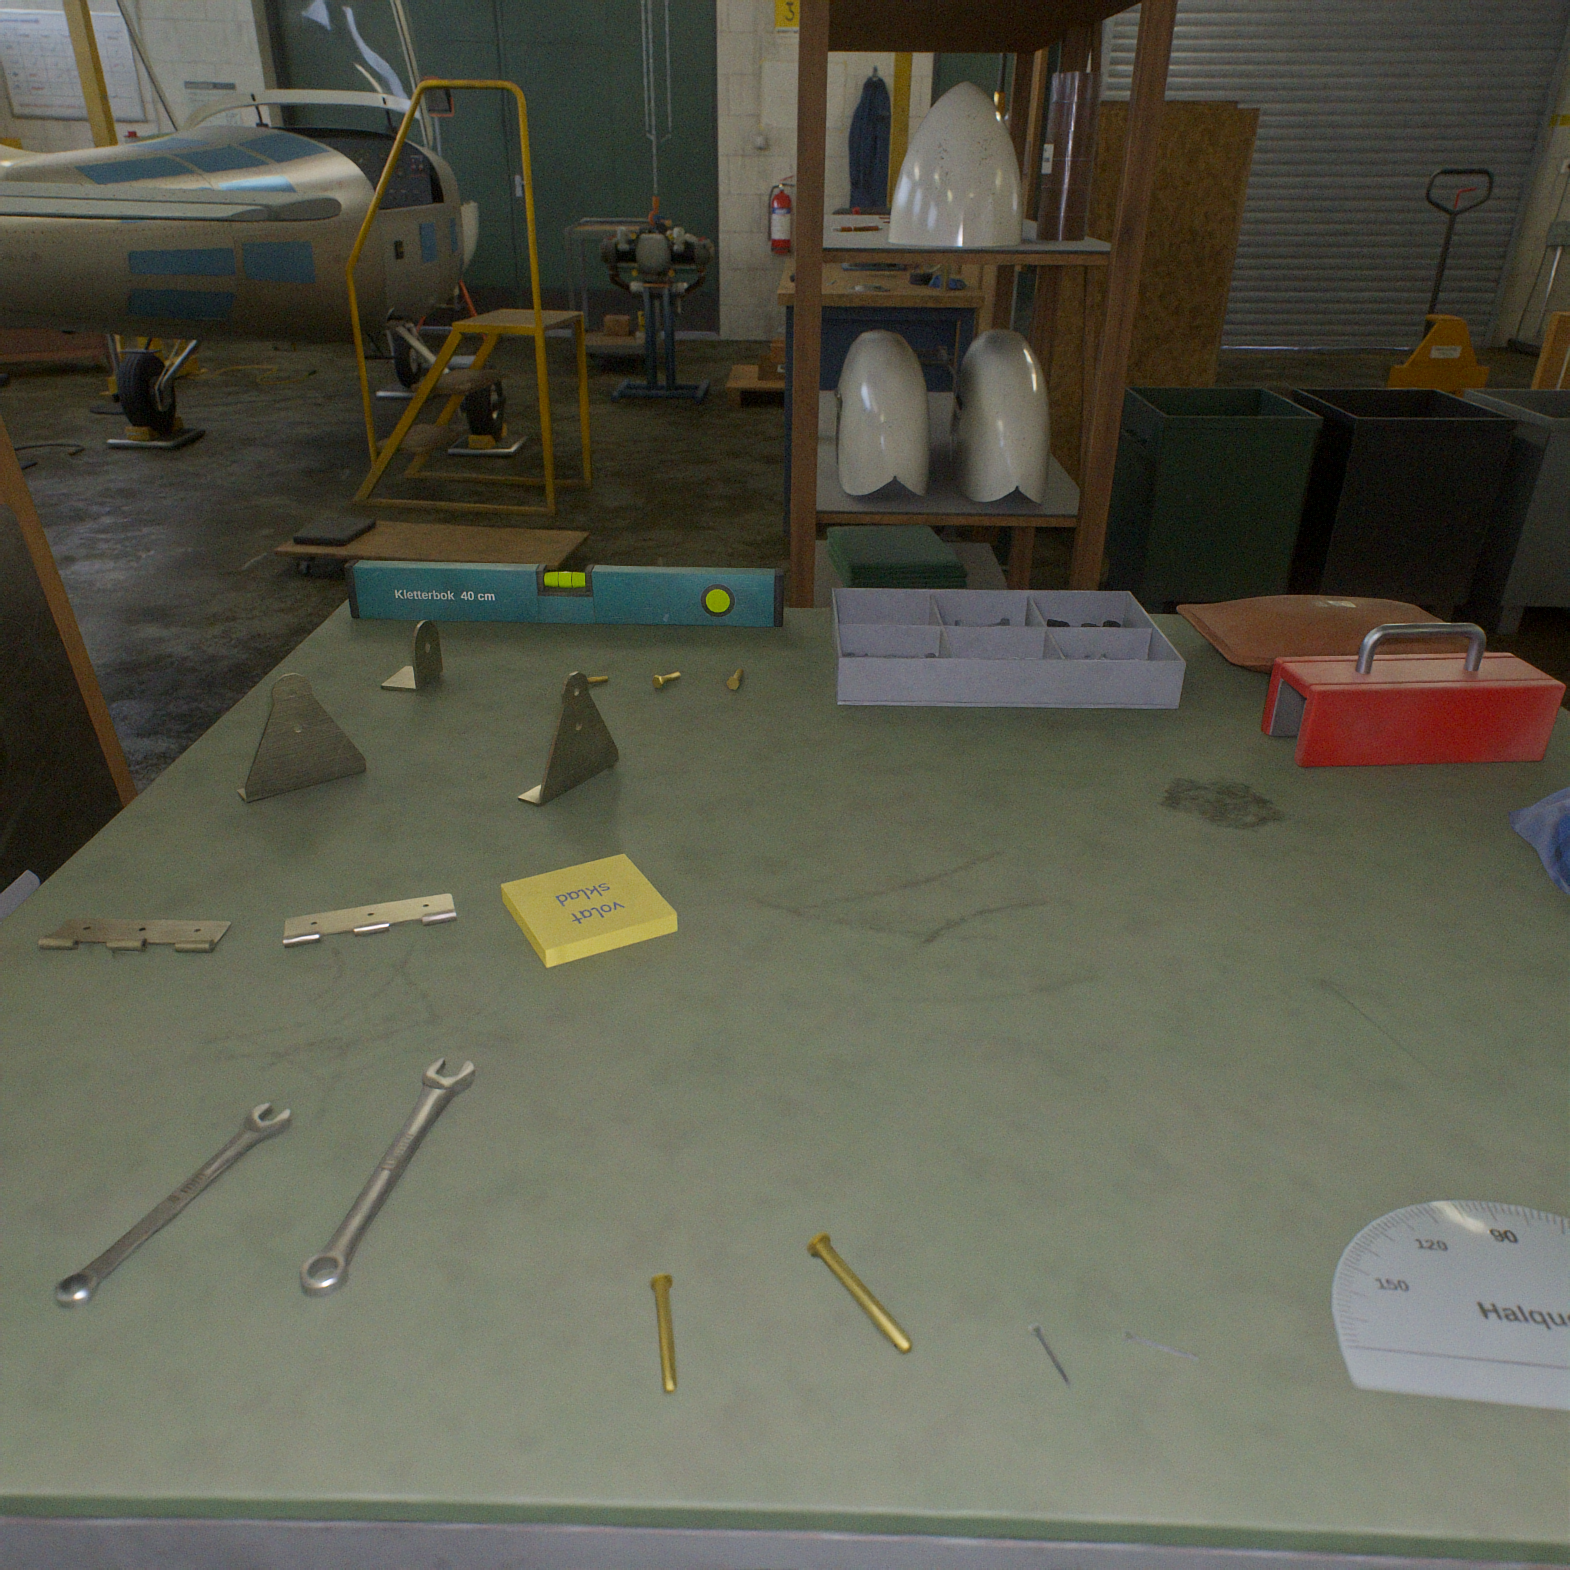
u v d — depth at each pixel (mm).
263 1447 420
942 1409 434
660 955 677
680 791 853
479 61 9160
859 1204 517
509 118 9311
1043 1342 458
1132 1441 425
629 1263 489
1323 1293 481
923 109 8910
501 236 9672
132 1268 485
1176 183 4156
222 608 3823
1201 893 741
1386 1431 430
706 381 7582
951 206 2332
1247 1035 621
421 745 914
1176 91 8802
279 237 4473
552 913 691
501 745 916
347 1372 445
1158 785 870
